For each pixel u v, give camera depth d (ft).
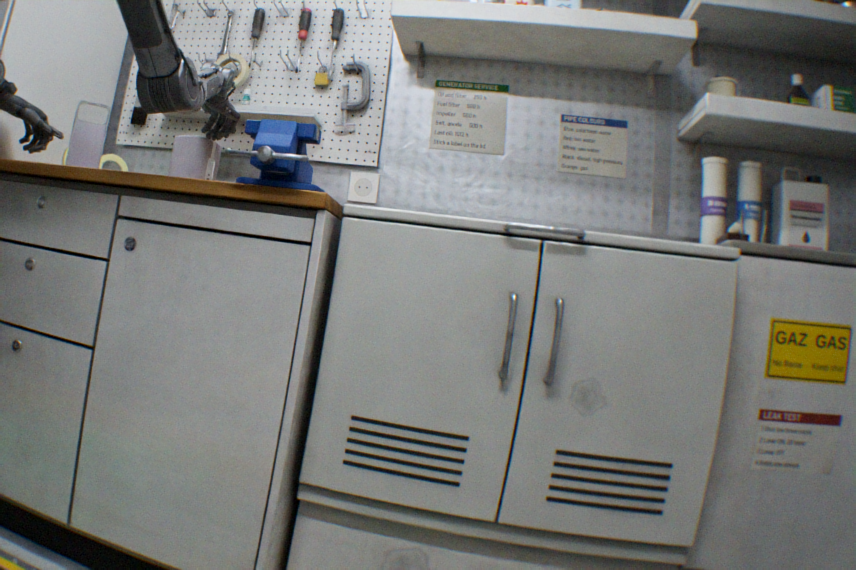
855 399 2.751
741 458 3.005
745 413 3.055
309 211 3.901
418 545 3.552
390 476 3.531
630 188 4.783
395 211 3.832
